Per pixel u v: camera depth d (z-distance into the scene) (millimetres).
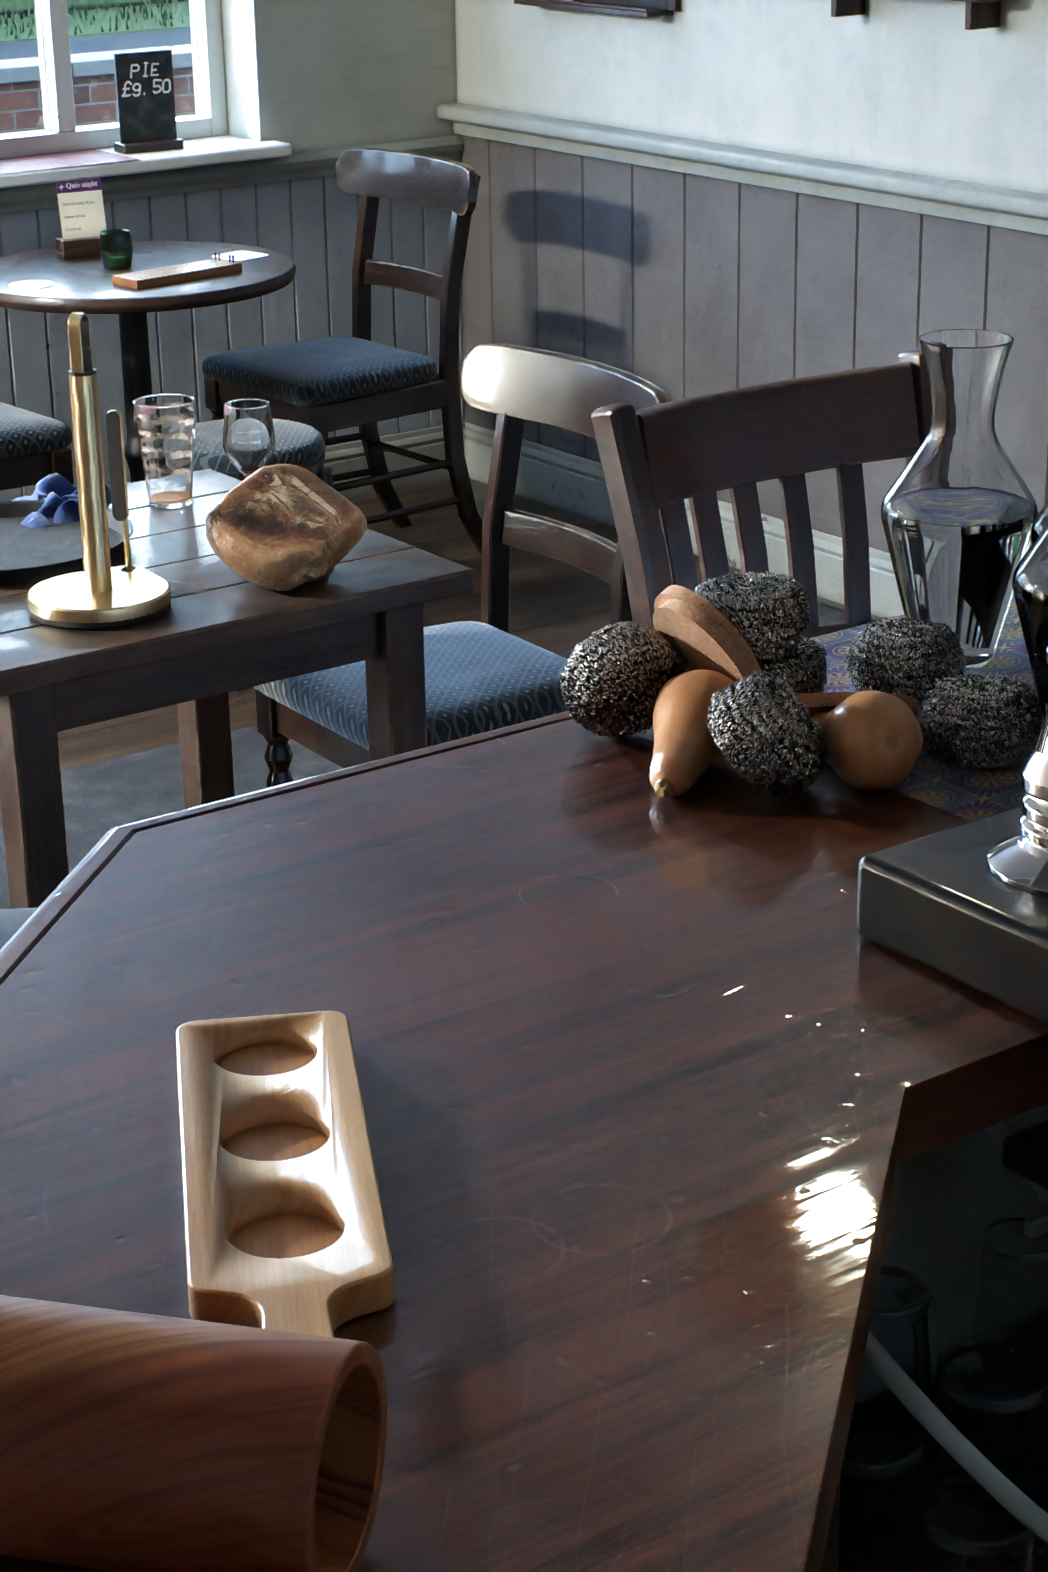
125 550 3502
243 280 5622
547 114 6450
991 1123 1516
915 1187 2247
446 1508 1121
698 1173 1381
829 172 5614
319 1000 1580
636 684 1948
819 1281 1282
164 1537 1031
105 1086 1482
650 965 1617
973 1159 2282
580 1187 1369
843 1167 1384
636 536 2704
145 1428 1032
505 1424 1177
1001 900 1561
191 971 1620
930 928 1588
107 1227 1340
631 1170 1385
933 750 1923
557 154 6454
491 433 6927
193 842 1812
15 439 5491
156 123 6311
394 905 1708
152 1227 1339
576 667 1949
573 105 6361
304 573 3467
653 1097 1459
